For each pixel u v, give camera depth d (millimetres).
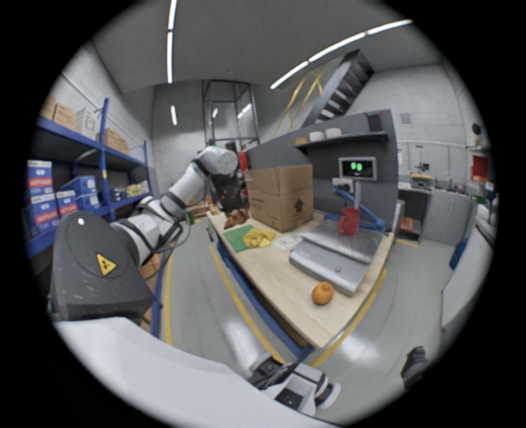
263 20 500
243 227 962
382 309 593
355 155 640
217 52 1053
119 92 820
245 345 656
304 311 292
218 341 682
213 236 2280
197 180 332
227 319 927
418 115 773
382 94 1232
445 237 590
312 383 118
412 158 1241
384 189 526
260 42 949
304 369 197
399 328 312
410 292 534
